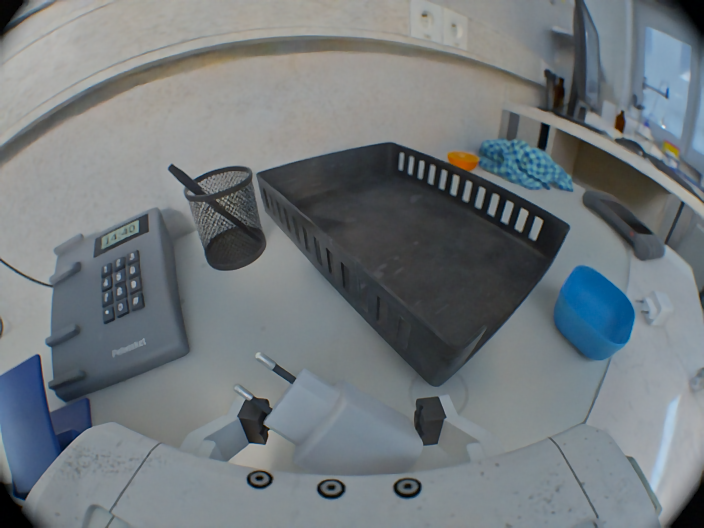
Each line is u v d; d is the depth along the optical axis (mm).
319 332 237
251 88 315
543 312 241
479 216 377
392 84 441
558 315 207
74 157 198
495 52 465
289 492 54
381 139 500
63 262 208
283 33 250
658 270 272
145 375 186
